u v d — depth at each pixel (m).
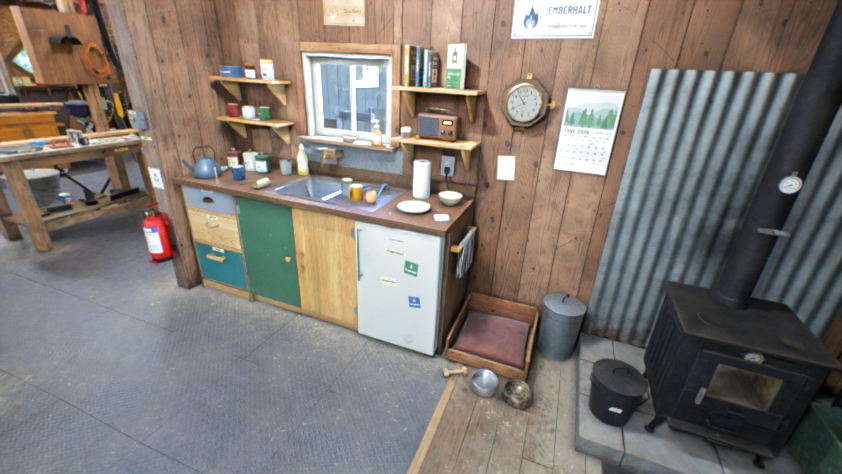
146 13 2.296
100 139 3.793
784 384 1.474
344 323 2.584
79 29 3.774
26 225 3.273
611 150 2.080
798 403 1.500
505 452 1.790
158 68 2.416
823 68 1.351
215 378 2.123
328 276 2.424
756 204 1.581
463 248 2.297
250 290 2.766
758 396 1.724
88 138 3.718
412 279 2.156
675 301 1.747
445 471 1.691
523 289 2.583
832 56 1.328
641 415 1.908
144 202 4.095
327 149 2.567
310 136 2.753
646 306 2.282
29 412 1.876
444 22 2.161
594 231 2.269
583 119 2.065
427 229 1.983
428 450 1.780
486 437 1.858
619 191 2.109
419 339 2.300
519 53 2.076
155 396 1.993
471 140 2.346
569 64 2.008
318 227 2.307
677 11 1.773
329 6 2.373
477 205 2.486
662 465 1.668
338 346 2.411
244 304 2.783
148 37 2.330
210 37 2.703
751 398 1.711
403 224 2.027
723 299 1.730
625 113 1.994
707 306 1.721
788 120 1.466
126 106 6.901
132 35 2.248
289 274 2.552
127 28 2.218
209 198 2.563
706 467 1.668
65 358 2.214
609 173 2.125
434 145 2.227
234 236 2.622
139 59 2.306
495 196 2.419
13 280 2.937
